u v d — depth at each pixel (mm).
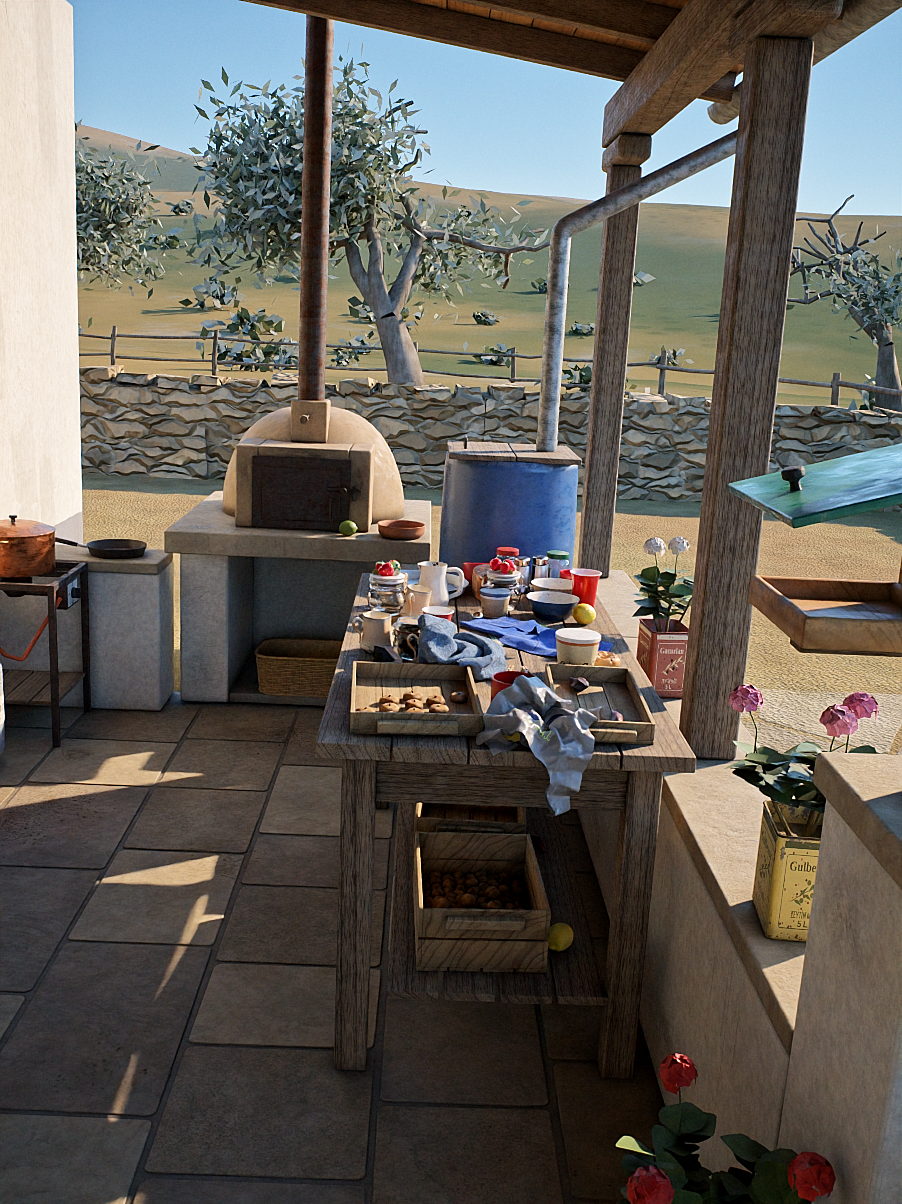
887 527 10548
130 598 4609
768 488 1374
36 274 5190
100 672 4678
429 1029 2688
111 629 4637
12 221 4861
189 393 11161
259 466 4584
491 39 4030
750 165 2431
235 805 3862
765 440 2566
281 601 5494
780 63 2383
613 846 3210
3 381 4848
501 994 2489
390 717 2341
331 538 4519
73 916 3104
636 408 11245
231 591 4836
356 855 2403
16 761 4134
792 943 1927
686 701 2767
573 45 4040
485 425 11264
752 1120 1839
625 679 2742
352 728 2341
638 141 4165
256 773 4144
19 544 4184
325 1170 2222
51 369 5465
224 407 11193
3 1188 2127
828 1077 1522
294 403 4727
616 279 4432
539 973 2577
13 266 4900
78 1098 2387
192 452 11281
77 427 5920
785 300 2498
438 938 2553
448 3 3931
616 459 4594
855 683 5630
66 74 5459
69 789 3919
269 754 4329
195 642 4800
